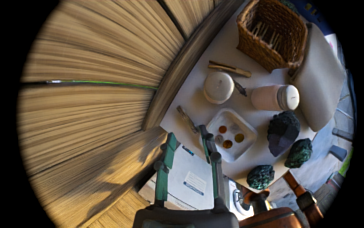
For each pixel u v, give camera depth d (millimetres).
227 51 163
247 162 192
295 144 111
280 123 110
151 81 142
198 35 119
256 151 179
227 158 201
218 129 205
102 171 133
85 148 73
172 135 169
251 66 151
